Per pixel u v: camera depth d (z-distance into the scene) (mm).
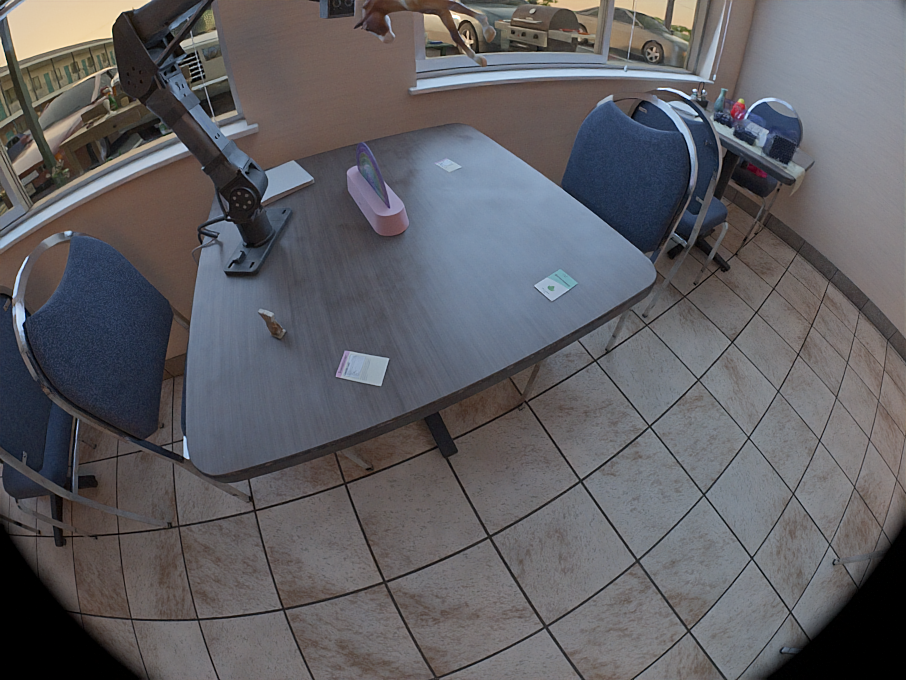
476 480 889
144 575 475
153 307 621
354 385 372
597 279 495
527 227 593
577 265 519
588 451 935
